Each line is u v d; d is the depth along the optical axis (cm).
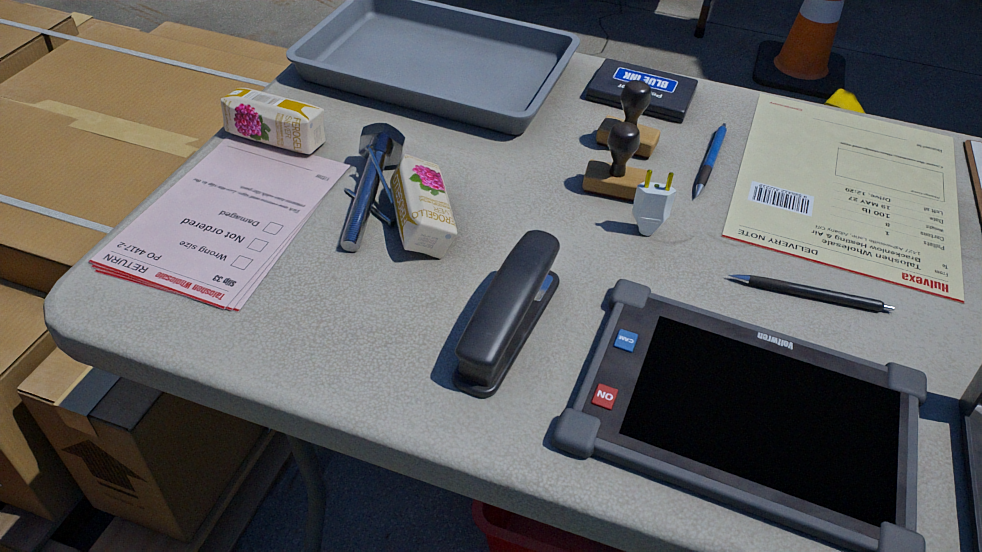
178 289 65.3
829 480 53.4
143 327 62.5
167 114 123.4
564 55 89.4
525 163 80.2
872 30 264.5
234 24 248.9
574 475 54.5
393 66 92.0
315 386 59.0
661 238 72.8
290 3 260.7
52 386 95.7
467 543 128.1
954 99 234.6
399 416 57.4
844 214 76.3
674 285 68.4
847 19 269.6
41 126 119.6
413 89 82.9
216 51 137.8
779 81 233.5
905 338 65.1
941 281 70.1
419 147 81.4
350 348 61.8
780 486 53.0
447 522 130.6
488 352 56.6
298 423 58.6
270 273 67.4
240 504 129.6
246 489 131.6
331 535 128.1
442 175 78.2
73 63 132.9
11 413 99.9
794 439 55.7
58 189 109.3
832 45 256.1
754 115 88.3
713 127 86.4
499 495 55.6
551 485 53.9
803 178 80.2
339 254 69.4
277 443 138.2
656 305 64.6
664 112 86.4
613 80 89.5
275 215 72.4
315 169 77.6
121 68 132.5
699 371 59.8
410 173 70.6
